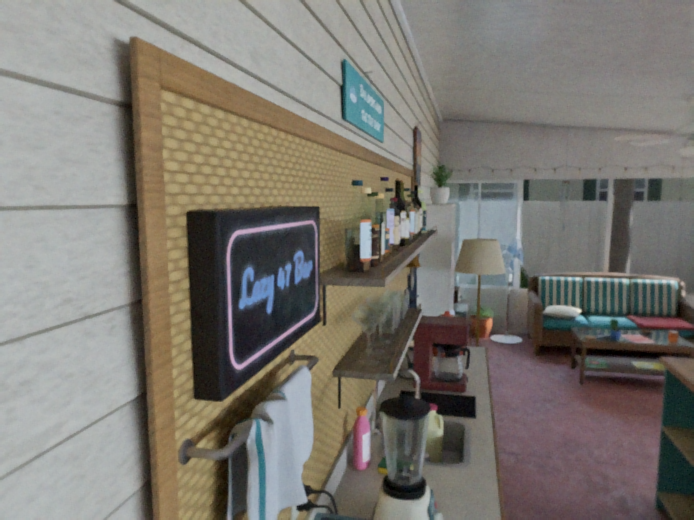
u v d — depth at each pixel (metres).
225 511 0.957
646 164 6.622
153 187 0.694
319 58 1.536
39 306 0.558
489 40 3.398
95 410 0.644
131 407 0.725
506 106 5.702
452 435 2.249
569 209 8.536
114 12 0.671
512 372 5.609
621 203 7.580
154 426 0.714
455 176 7.168
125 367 0.702
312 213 1.263
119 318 0.695
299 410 1.114
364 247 1.529
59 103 0.585
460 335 2.531
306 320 1.238
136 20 0.715
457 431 2.240
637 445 3.948
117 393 0.684
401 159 3.393
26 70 0.532
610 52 3.426
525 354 6.255
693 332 5.825
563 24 2.976
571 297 6.572
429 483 1.758
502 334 7.177
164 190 0.719
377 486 1.740
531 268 8.780
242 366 0.892
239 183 0.979
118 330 0.692
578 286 6.567
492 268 3.811
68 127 0.596
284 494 0.981
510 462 3.697
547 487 3.377
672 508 2.962
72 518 0.612
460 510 1.605
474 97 5.348
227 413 0.955
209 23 0.899
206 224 0.791
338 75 1.756
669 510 2.945
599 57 3.560
